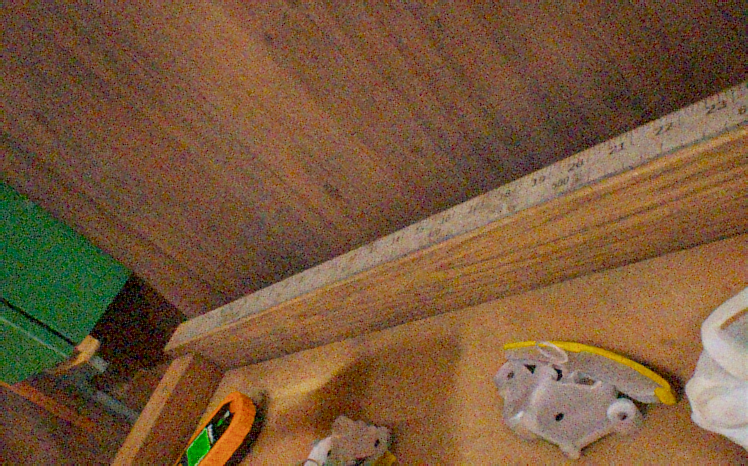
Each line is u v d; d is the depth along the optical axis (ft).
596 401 0.976
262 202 1.804
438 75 1.257
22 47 1.620
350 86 1.356
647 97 1.142
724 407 0.676
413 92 1.311
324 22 1.249
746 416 0.666
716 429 0.727
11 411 7.325
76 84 1.665
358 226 1.740
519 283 1.300
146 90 1.589
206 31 1.370
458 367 1.318
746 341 0.699
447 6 1.133
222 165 1.729
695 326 0.961
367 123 1.424
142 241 2.238
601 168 1.047
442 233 1.310
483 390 1.215
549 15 1.083
